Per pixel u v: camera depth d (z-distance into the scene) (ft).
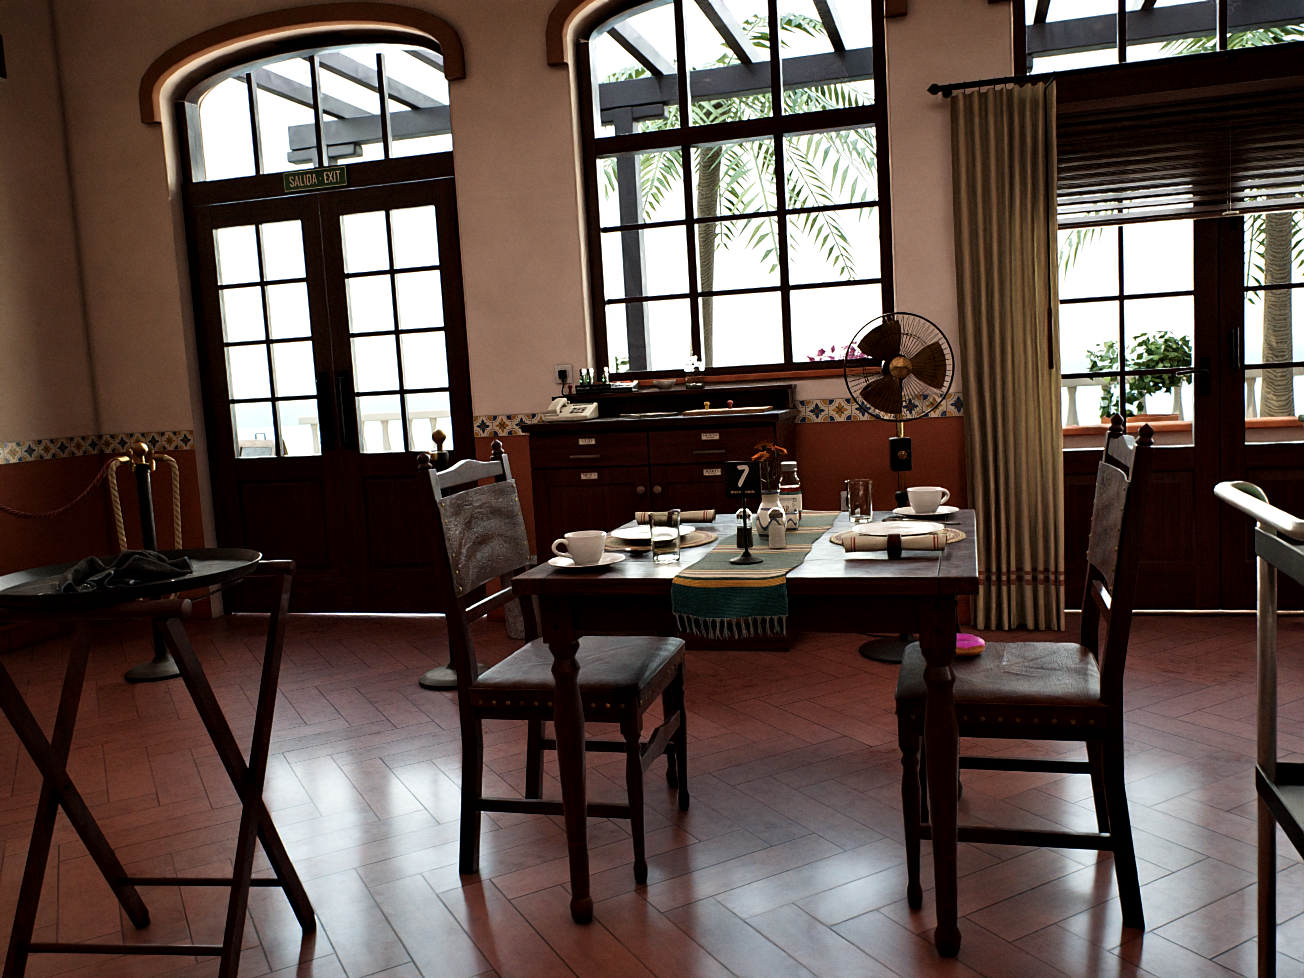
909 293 14.818
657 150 16.050
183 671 6.187
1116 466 7.877
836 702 11.916
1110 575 7.081
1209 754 9.775
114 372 18.521
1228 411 14.609
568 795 7.243
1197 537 14.893
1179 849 7.953
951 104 14.201
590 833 8.825
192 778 10.659
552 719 7.918
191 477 18.338
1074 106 14.070
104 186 18.146
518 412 16.584
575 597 7.091
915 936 6.953
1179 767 9.511
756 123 15.470
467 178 16.374
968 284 14.184
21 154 17.365
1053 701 6.879
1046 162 13.605
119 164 18.017
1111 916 7.062
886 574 6.416
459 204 16.457
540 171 16.049
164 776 10.762
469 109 16.239
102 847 7.267
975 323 14.472
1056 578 14.516
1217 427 14.668
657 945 7.022
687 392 15.295
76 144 18.202
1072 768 8.237
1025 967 6.528
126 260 18.196
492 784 10.039
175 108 18.021
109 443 18.702
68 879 8.516
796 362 15.705
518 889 7.914
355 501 17.870
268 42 17.322
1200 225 14.444
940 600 6.405
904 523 7.995
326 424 17.842
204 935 7.495
